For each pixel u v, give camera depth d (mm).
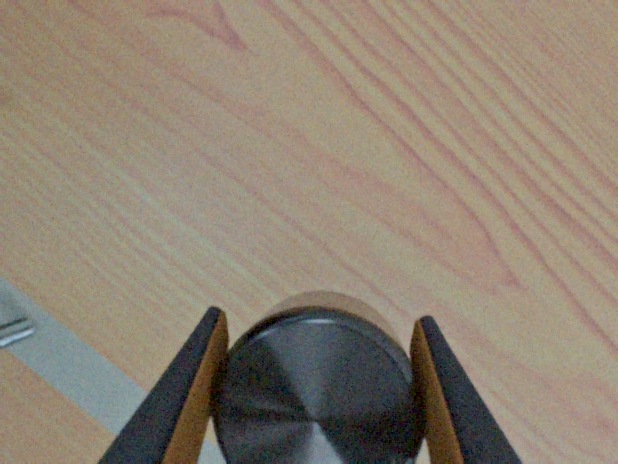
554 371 242
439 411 75
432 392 80
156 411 71
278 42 230
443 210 237
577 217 241
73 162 226
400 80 234
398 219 236
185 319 231
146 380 231
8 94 224
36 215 226
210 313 97
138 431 67
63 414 229
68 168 226
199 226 230
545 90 238
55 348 228
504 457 63
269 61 230
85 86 226
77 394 229
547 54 238
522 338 241
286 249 233
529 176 239
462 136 236
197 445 79
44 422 229
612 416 244
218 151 230
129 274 229
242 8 229
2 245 226
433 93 235
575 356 242
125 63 227
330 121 233
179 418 73
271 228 232
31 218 226
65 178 226
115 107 227
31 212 226
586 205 241
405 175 235
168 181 229
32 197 226
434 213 237
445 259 237
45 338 228
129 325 230
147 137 228
